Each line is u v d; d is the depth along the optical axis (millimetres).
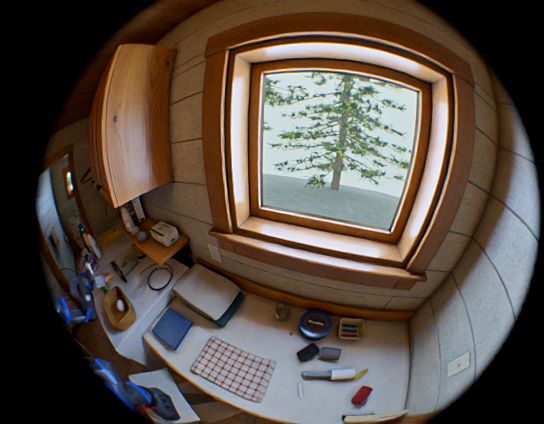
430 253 376
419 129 334
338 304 637
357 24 148
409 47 134
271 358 468
